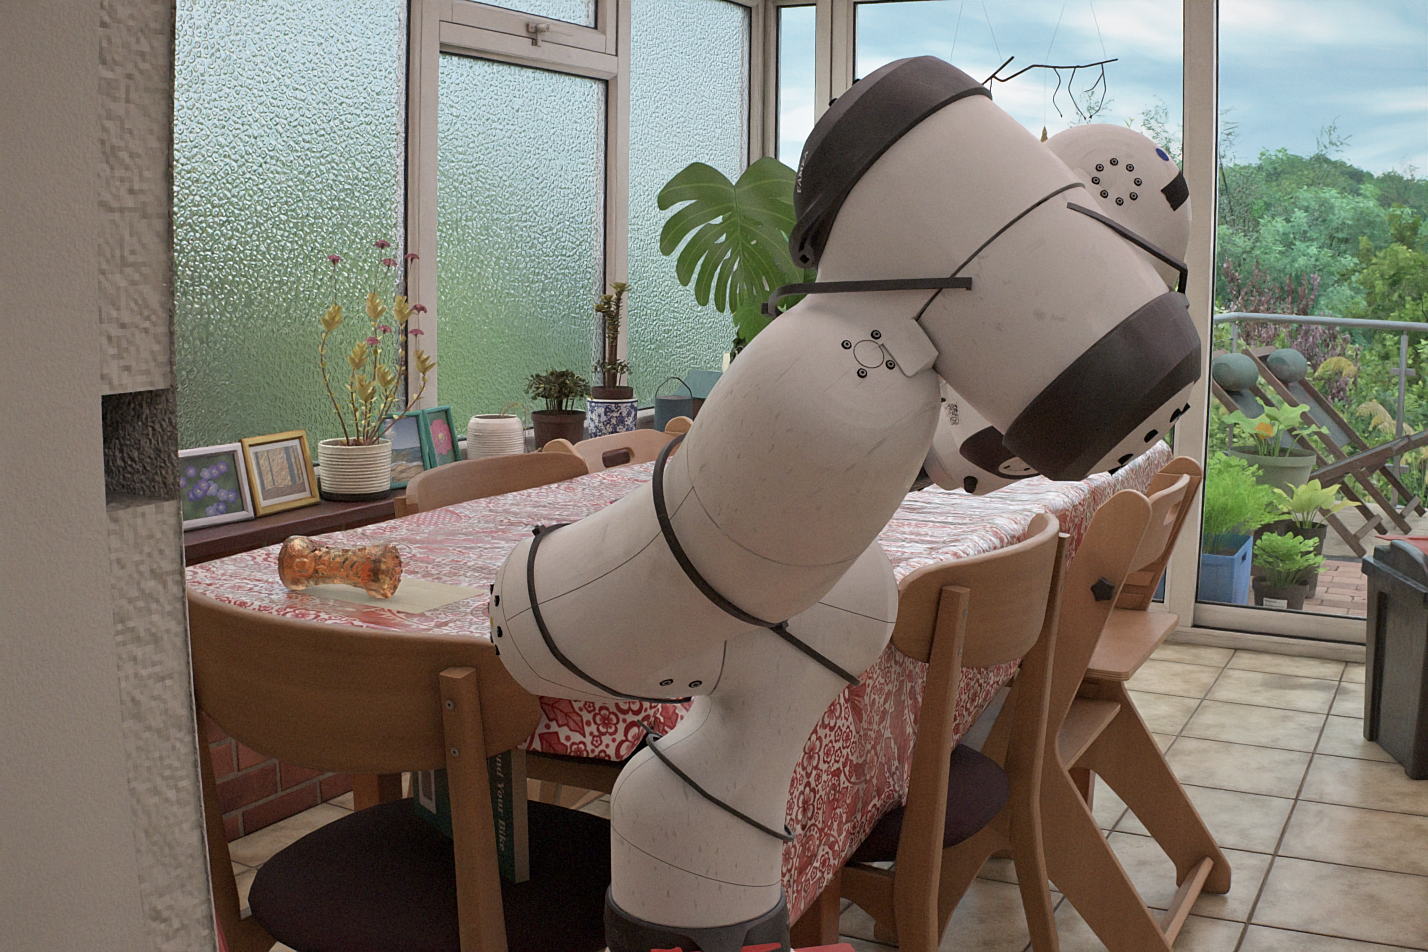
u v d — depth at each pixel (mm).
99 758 123
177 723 131
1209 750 3322
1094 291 627
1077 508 2309
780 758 893
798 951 1151
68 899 120
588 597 827
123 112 120
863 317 664
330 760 1321
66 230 115
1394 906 2438
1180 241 721
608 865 1581
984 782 1870
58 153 114
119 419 133
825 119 670
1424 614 3014
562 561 843
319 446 2999
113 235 121
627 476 2446
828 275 677
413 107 3243
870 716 1607
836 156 660
